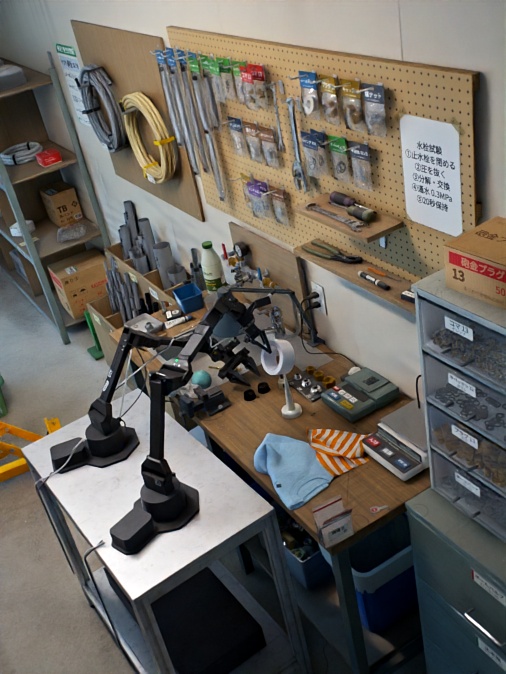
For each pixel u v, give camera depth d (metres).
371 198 2.302
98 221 4.897
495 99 1.783
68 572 3.433
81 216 5.194
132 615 2.954
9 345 5.250
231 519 2.325
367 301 2.614
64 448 2.682
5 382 4.862
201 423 2.730
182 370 2.303
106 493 2.529
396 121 2.063
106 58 3.662
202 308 3.408
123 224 4.336
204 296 3.497
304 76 2.271
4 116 4.958
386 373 2.710
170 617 2.810
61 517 2.980
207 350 2.851
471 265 1.731
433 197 2.062
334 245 2.594
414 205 2.143
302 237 2.758
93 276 5.067
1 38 5.135
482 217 1.975
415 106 1.977
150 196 3.998
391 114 2.069
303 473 2.385
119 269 4.307
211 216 3.434
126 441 2.710
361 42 2.091
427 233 2.148
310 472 2.397
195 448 2.633
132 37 3.308
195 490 2.446
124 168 4.108
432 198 2.067
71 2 3.788
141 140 3.656
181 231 3.831
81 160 4.696
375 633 2.687
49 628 3.201
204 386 3.097
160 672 2.314
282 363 2.391
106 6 3.447
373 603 2.584
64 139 4.897
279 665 2.686
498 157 1.847
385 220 2.240
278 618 3.025
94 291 5.112
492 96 1.786
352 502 2.275
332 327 2.905
